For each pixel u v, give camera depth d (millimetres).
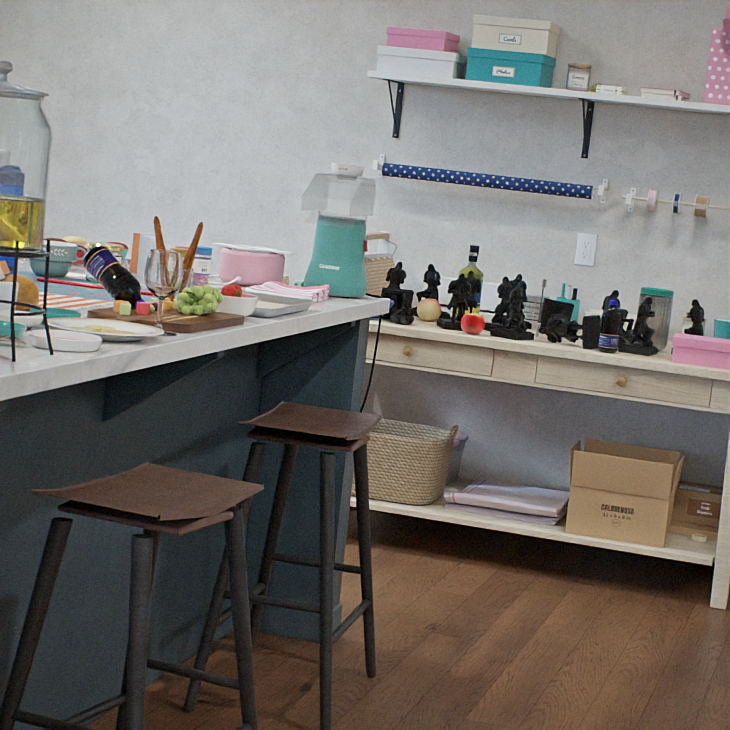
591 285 6373
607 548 5666
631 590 5701
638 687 4638
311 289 4511
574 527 5730
